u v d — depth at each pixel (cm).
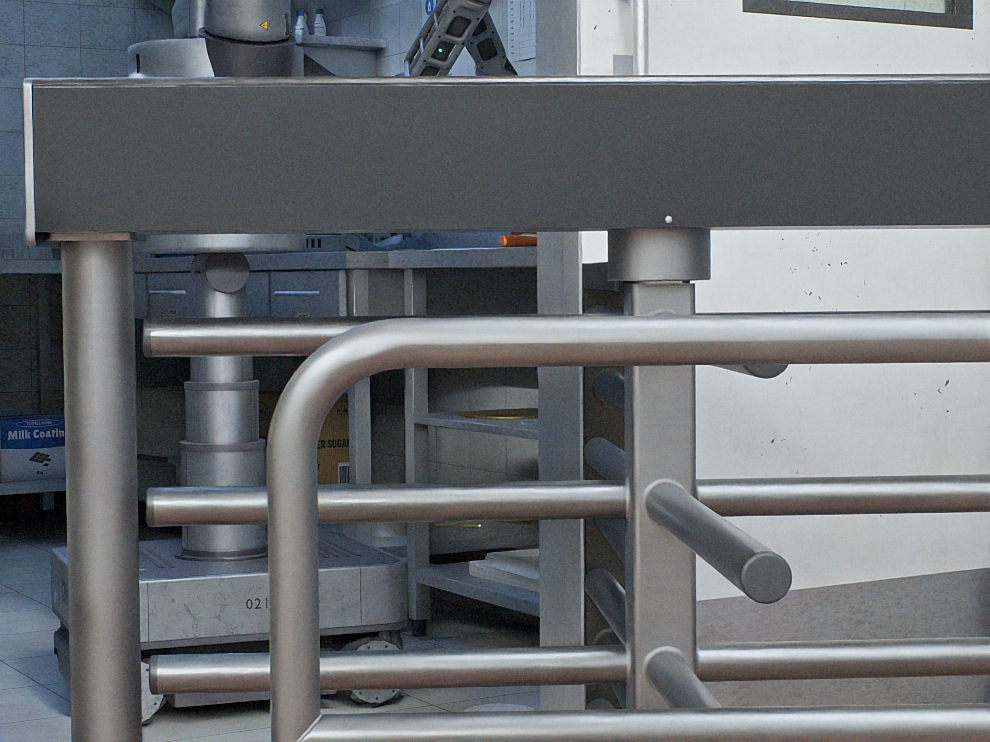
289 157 197.8
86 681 205.3
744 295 290.6
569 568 280.2
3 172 660.1
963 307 313.3
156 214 197.6
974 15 311.9
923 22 306.2
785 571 154.1
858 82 200.2
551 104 198.5
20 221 663.7
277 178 197.9
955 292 312.3
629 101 198.8
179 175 197.5
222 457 378.6
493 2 519.4
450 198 198.6
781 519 296.0
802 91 199.4
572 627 280.0
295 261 468.4
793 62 293.5
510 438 519.6
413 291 442.2
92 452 203.7
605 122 198.8
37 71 664.6
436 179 198.5
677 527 185.1
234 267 378.8
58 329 672.1
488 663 207.0
